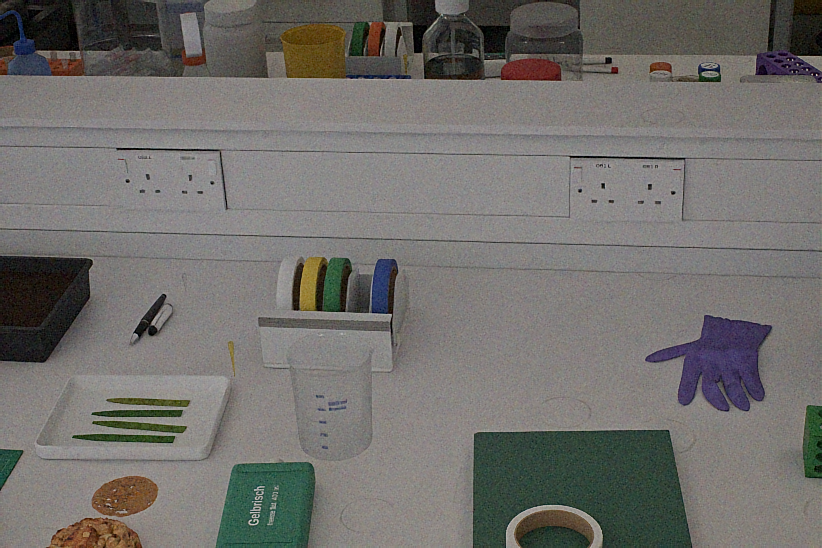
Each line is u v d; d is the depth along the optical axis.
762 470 1.541
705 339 1.769
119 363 1.795
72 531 1.485
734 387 1.668
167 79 2.035
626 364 1.739
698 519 1.474
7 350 1.800
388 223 1.959
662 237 1.909
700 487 1.520
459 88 1.952
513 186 1.906
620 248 1.926
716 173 1.855
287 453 1.609
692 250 1.912
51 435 1.655
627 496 1.477
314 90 1.971
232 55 2.436
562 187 1.896
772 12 5.401
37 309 1.848
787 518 1.469
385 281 1.763
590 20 4.468
